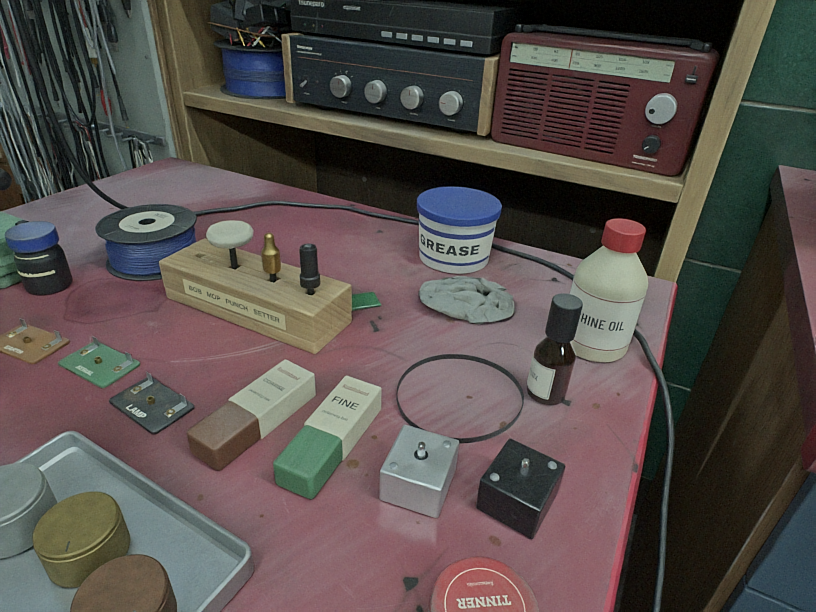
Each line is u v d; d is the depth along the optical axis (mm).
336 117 772
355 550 321
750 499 505
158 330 496
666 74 574
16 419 397
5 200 1240
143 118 902
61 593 290
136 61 850
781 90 800
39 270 521
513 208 1069
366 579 306
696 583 597
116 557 299
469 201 605
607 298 446
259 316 485
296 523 335
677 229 613
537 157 654
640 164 622
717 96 538
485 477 336
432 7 657
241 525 332
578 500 358
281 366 425
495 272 615
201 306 520
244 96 848
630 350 501
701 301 995
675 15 807
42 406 409
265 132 1065
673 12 807
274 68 837
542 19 779
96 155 934
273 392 399
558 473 341
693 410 969
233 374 449
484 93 664
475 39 649
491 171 1054
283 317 470
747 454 559
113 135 892
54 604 285
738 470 573
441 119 706
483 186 1077
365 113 799
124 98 901
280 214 725
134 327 498
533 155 660
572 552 326
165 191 775
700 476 745
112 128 886
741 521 510
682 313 1021
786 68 785
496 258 644
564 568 317
